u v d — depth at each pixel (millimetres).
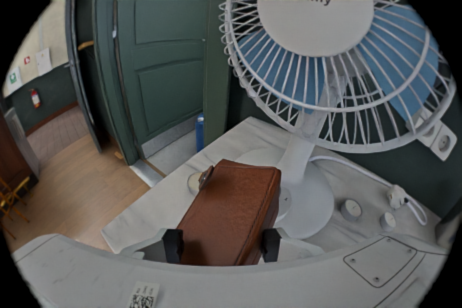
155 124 1422
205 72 398
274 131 400
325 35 65
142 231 184
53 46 1397
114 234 172
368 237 188
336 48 65
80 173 1250
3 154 502
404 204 235
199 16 1153
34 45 952
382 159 284
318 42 70
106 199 1101
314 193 221
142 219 197
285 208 191
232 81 425
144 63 1019
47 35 1110
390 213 204
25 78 1127
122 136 1205
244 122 421
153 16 832
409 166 237
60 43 1509
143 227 189
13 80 818
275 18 79
